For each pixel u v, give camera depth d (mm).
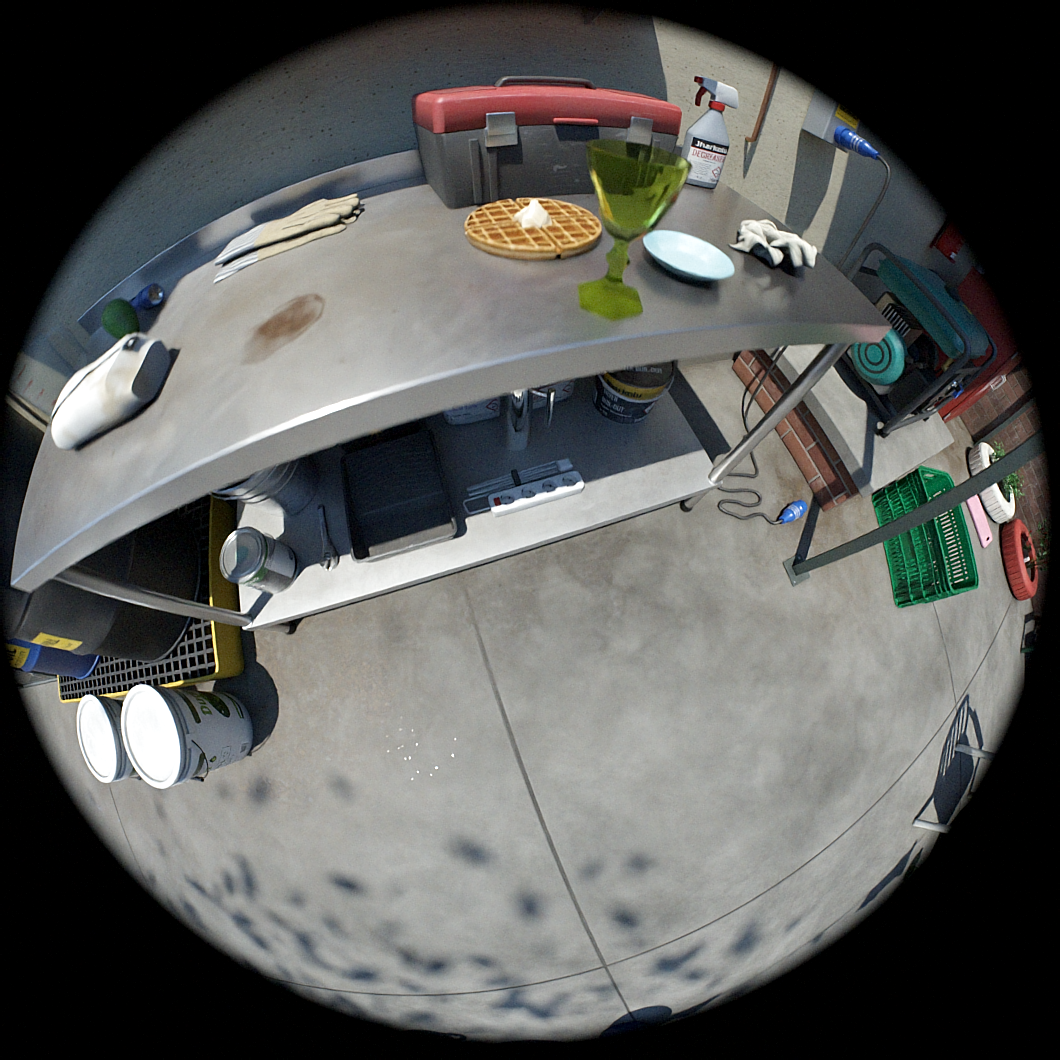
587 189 434
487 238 345
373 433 951
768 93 337
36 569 216
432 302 321
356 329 308
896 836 652
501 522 941
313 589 868
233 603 1027
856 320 356
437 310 315
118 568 604
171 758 560
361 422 299
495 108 278
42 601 364
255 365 296
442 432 1044
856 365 977
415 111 322
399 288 332
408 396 291
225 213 394
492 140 320
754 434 760
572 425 1056
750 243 374
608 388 927
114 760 510
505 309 315
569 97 278
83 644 513
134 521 269
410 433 1020
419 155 449
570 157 373
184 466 254
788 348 1133
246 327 322
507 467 1001
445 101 254
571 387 1038
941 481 993
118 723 588
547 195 432
